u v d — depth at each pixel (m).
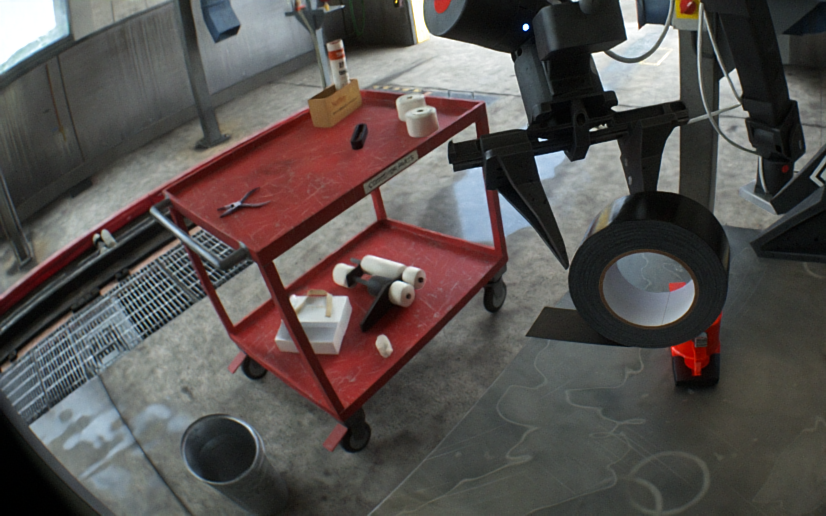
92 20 3.401
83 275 1.945
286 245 1.040
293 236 1.056
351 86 1.779
